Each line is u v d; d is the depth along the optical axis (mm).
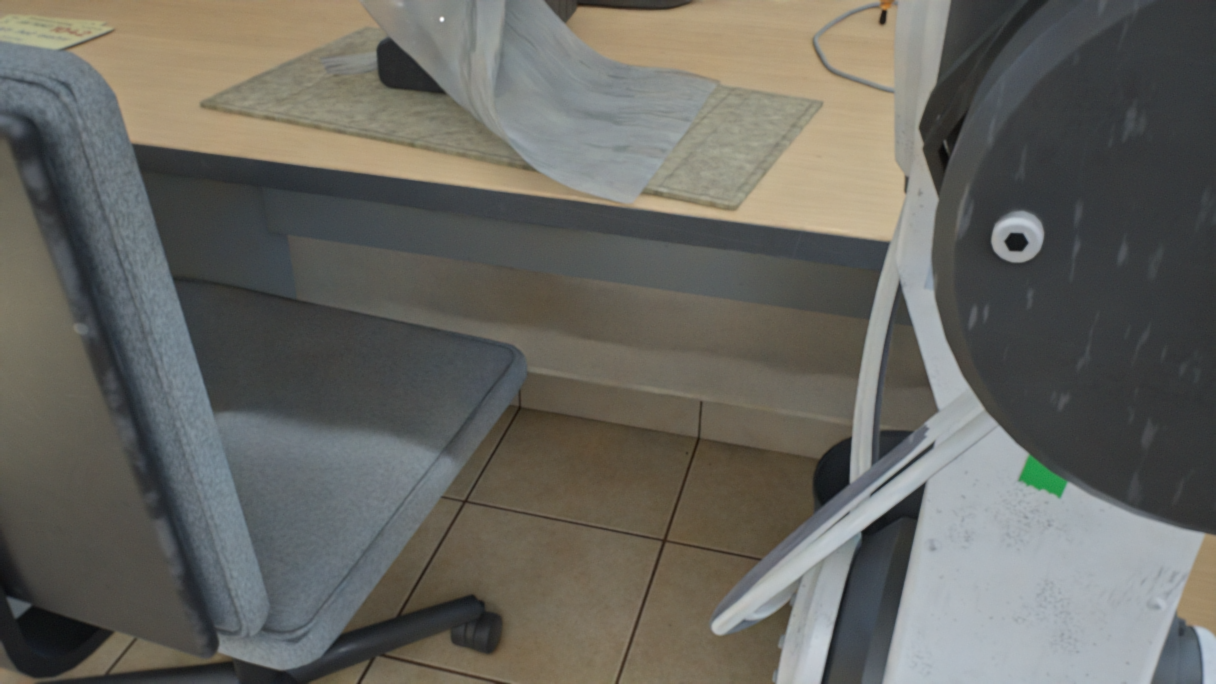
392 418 1013
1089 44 174
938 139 227
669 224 738
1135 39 171
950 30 230
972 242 196
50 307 577
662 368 1712
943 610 476
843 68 986
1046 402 205
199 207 1503
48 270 560
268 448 975
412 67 893
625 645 1389
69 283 563
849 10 1130
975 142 190
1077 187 185
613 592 1467
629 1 1127
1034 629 463
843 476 1316
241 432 994
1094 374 199
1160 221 182
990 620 469
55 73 526
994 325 202
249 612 753
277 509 899
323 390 1060
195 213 1497
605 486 1651
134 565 703
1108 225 186
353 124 844
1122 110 176
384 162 793
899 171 793
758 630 1414
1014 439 216
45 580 755
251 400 1044
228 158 806
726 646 1390
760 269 1494
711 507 1615
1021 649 468
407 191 780
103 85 540
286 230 1674
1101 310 193
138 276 588
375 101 886
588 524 1581
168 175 1427
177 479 677
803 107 888
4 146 518
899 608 489
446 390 1060
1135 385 197
